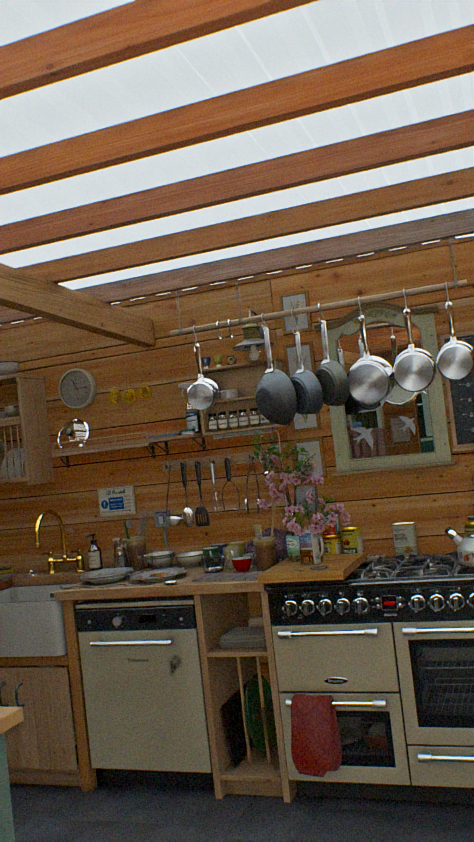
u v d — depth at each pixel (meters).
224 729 3.363
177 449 4.018
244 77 1.952
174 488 4.024
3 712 1.941
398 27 1.771
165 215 2.562
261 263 3.356
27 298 3.016
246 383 3.878
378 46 1.896
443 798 3.021
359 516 3.692
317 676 3.123
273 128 2.216
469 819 2.891
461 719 2.933
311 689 3.132
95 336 4.188
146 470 4.081
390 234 3.165
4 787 1.924
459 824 2.863
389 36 1.822
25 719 3.608
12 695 3.633
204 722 3.326
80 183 2.471
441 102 2.155
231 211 2.851
